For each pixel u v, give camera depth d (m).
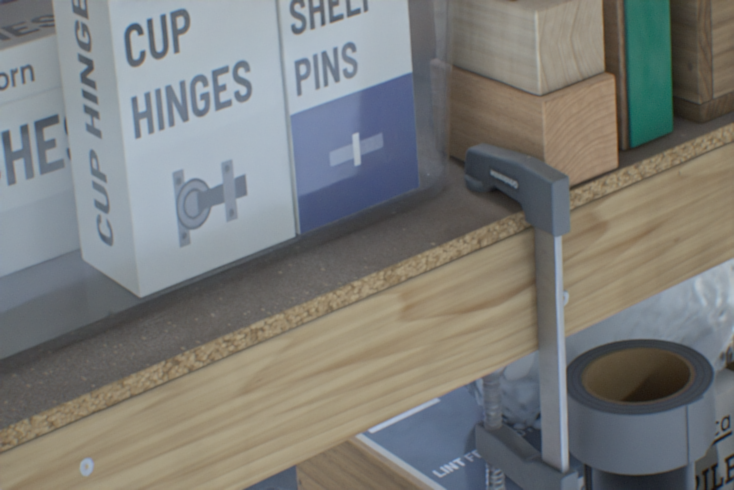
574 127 1.099
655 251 1.150
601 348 1.420
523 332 1.100
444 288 1.060
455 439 1.579
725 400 1.616
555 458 1.116
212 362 0.983
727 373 1.641
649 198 1.138
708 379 1.360
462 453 1.557
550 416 1.112
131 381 0.955
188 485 0.985
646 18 1.131
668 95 1.153
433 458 1.555
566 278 1.112
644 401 1.422
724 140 1.168
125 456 0.960
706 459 1.616
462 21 1.136
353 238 1.076
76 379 0.957
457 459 1.549
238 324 0.993
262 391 1.001
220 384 0.985
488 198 1.106
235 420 0.995
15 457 0.924
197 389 0.977
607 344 1.424
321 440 1.030
